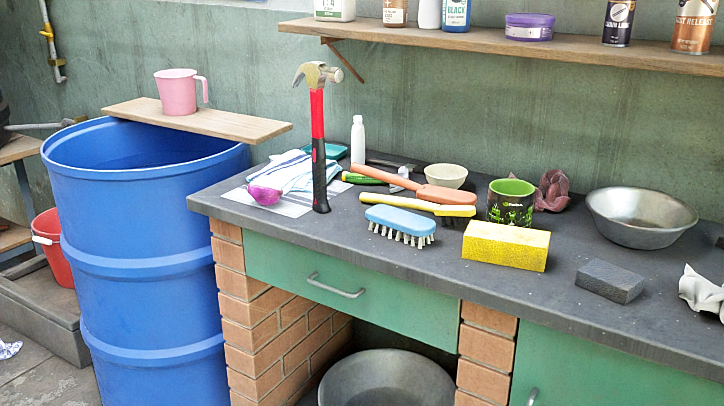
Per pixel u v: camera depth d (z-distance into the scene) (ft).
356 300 4.132
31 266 7.812
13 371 6.861
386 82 5.230
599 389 3.329
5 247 8.299
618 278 3.284
